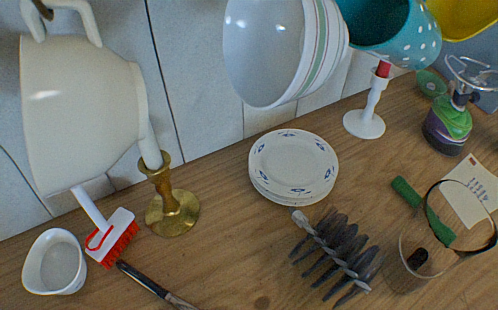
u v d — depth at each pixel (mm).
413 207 439
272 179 446
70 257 359
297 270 388
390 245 407
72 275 341
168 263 395
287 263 394
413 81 683
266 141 498
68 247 370
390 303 348
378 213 444
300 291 369
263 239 418
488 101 604
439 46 242
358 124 561
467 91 462
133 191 475
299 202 442
